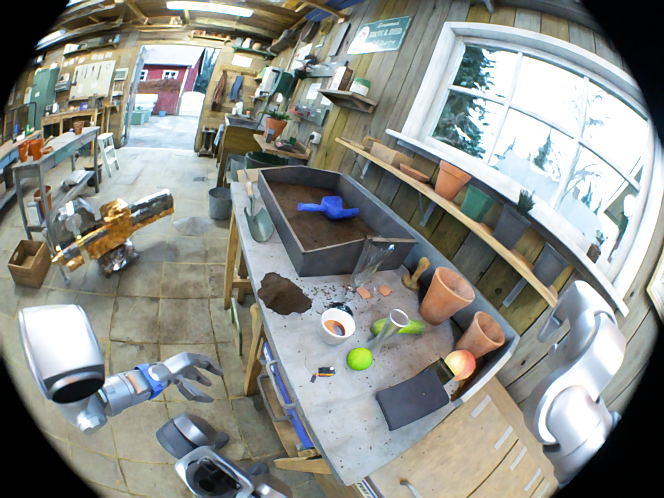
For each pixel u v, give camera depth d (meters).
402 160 0.785
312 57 1.736
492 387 0.426
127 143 3.067
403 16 0.775
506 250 0.409
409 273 0.802
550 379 0.071
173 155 3.217
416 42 0.756
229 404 0.831
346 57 1.261
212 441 0.304
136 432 0.432
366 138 0.890
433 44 0.678
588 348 0.051
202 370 0.928
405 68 0.845
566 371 0.060
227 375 0.971
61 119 1.300
